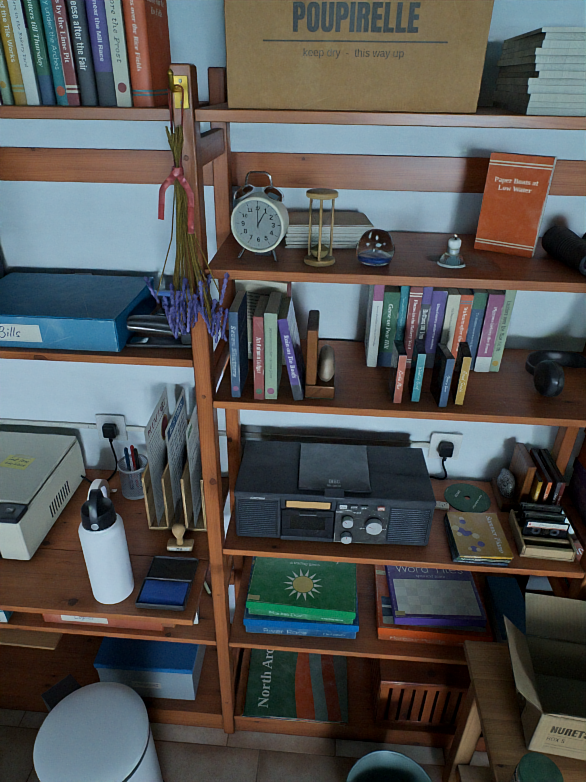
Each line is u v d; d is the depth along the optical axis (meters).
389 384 1.126
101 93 0.864
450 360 1.024
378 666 1.577
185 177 0.876
